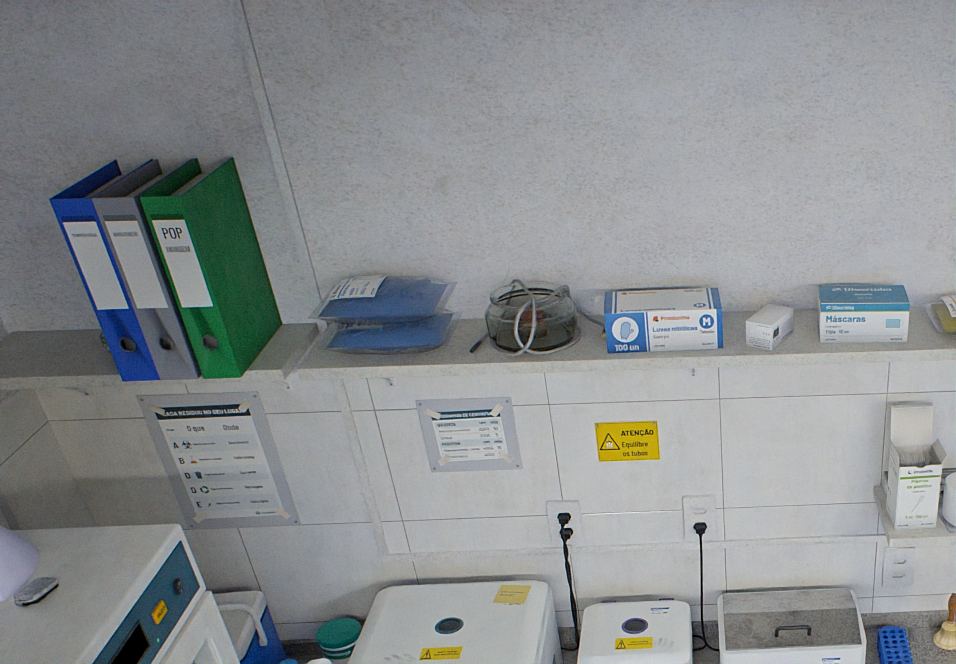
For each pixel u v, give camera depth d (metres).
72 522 2.420
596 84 2.026
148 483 2.460
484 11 1.938
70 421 2.354
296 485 2.492
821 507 2.640
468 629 2.375
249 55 1.943
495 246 2.195
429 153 2.077
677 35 1.986
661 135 2.089
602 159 2.108
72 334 2.209
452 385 2.371
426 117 2.038
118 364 1.995
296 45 1.948
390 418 2.408
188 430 2.384
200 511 2.510
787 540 2.680
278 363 2.086
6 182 2.051
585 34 1.973
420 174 2.099
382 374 2.084
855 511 2.654
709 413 2.460
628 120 2.068
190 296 1.929
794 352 2.130
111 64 1.944
